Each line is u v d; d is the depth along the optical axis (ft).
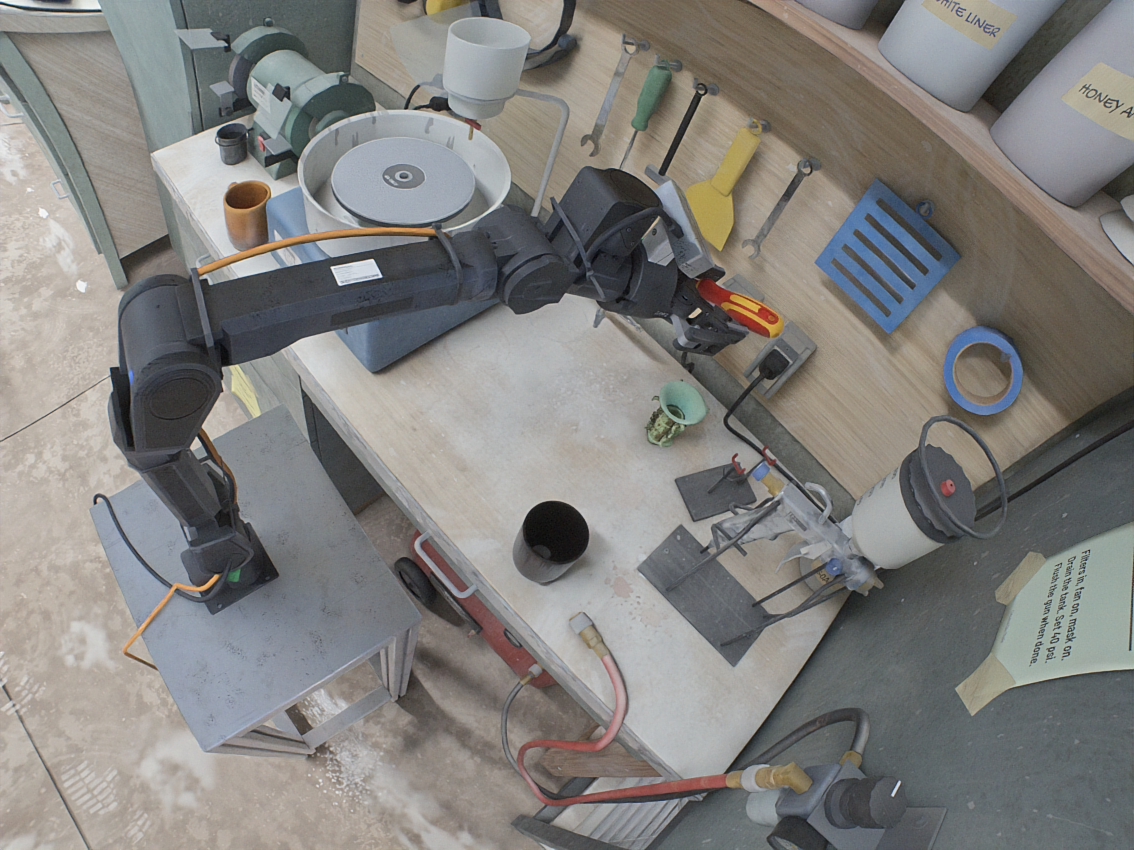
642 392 3.144
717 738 2.329
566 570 2.557
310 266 1.268
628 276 1.770
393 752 4.415
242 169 3.263
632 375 3.184
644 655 2.449
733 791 2.103
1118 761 0.877
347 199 2.424
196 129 3.433
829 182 2.193
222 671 1.971
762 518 2.062
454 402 2.826
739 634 2.586
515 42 2.128
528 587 2.477
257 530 2.287
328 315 1.263
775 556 2.855
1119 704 0.946
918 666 1.749
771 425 3.193
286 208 2.615
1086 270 1.194
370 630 2.223
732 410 2.750
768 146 2.295
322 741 3.930
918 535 1.512
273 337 1.216
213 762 3.927
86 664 3.956
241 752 2.251
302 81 2.832
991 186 1.707
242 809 3.811
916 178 1.911
